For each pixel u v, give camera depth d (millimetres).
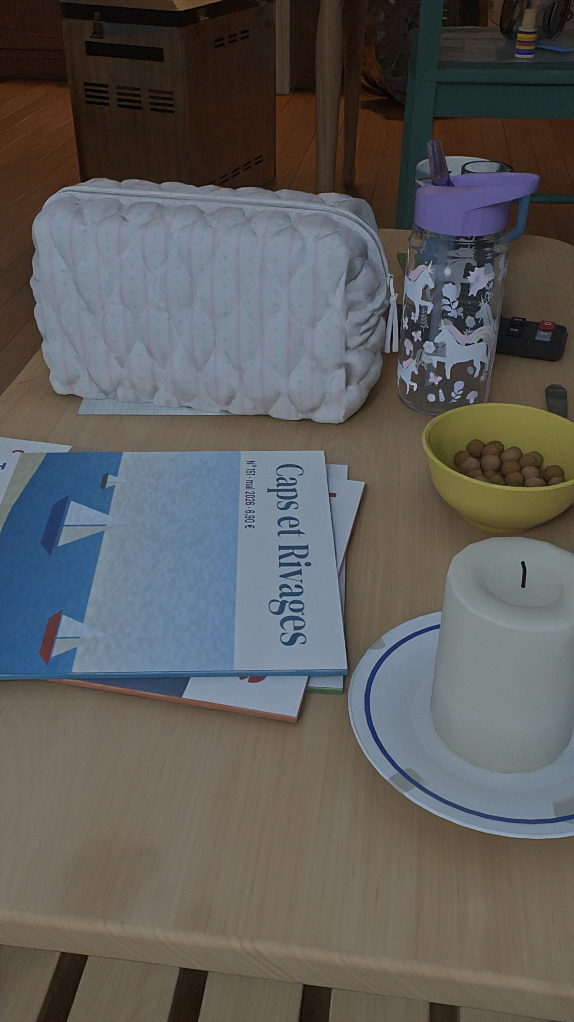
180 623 496
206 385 688
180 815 411
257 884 384
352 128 2531
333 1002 606
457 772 420
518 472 582
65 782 426
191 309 658
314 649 480
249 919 372
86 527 567
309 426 694
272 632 490
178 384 692
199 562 539
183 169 2235
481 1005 361
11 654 476
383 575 549
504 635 378
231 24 2265
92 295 666
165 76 2138
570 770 421
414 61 1646
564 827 388
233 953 366
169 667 469
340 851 397
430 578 547
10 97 3548
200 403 703
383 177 2696
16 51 3767
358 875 388
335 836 403
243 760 436
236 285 642
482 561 409
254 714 452
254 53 2399
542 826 388
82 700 467
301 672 468
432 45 1541
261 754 439
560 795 406
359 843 400
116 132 2259
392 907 376
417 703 454
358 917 372
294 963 364
